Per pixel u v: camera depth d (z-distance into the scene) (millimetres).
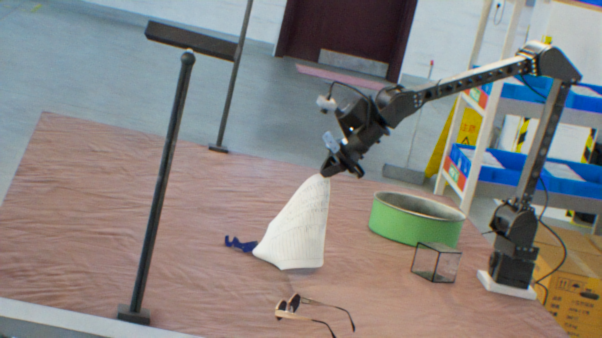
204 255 3218
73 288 2767
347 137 3245
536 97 7158
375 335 2917
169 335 2653
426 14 14723
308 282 3195
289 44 14972
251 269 3193
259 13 14702
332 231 3733
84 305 2682
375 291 3249
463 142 9616
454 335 3047
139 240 3217
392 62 14898
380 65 15037
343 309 2916
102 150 4064
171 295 2867
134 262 3036
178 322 2710
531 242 3487
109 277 2891
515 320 3280
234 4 14676
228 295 2957
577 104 7169
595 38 9220
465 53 14830
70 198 3445
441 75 14886
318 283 3206
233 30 14744
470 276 3596
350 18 14905
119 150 4117
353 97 3215
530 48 3369
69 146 4016
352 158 3222
